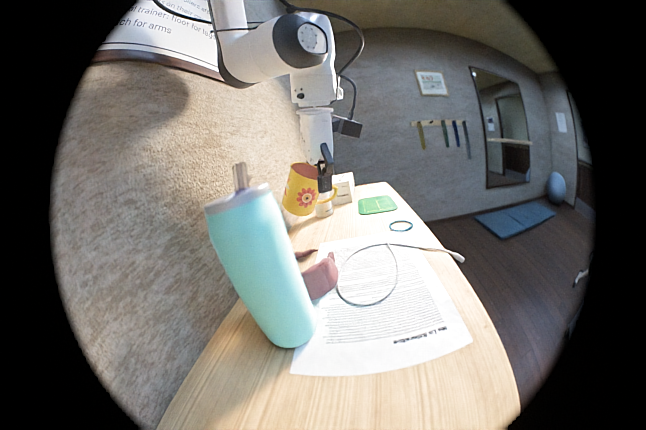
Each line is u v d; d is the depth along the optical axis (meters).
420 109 1.436
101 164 0.058
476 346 0.091
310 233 0.479
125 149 0.092
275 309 0.141
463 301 0.153
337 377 0.123
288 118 0.661
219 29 0.126
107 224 0.071
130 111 0.085
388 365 0.122
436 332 0.135
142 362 0.058
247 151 0.368
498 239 1.115
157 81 0.113
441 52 1.075
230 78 0.197
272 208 0.139
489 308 0.624
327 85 0.244
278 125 0.555
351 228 0.450
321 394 0.107
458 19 0.551
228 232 0.115
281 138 0.572
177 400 0.063
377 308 0.199
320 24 0.167
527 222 0.987
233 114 0.314
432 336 0.133
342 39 1.283
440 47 1.046
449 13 0.529
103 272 0.055
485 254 1.053
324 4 0.763
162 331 0.110
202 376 0.114
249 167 0.372
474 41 0.787
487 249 1.090
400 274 0.246
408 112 1.481
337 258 0.335
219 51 0.161
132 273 0.096
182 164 0.191
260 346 0.171
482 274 0.894
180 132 0.182
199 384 0.101
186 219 0.195
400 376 0.106
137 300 0.092
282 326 0.148
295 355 0.156
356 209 0.578
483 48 0.775
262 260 0.128
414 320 0.162
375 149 1.695
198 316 0.177
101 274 0.051
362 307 0.208
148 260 0.123
